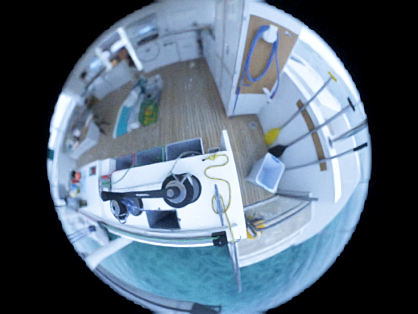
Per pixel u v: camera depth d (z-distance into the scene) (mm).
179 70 1856
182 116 1493
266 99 1075
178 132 1429
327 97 460
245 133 1393
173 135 1421
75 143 1096
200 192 453
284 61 475
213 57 1159
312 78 528
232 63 664
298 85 534
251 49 404
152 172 498
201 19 988
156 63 1857
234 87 878
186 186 330
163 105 1575
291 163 896
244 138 1375
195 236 390
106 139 1501
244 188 1221
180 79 1746
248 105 1196
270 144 1281
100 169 498
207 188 473
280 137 1028
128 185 482
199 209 450
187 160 507
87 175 457
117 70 1389
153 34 1023
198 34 1357
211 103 1535
